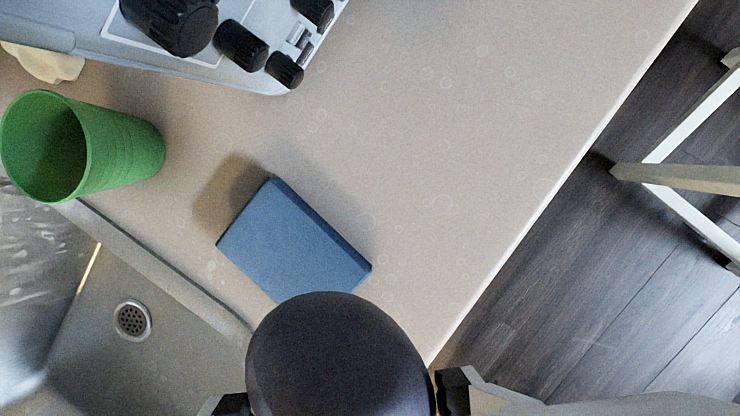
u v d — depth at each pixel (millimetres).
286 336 122
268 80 210
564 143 219
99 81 282
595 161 1008
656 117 965
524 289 1088
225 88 260
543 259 1066
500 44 220
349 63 240
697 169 651
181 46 100
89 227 295
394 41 232
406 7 228
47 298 456
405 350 133
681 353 1019
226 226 273
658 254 1002
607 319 1049
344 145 247
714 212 963
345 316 128
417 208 242
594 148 1004
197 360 466
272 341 123
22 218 370
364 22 235
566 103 216
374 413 116
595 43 209
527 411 97
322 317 126
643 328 1032
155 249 289
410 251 246
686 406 92
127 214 291
